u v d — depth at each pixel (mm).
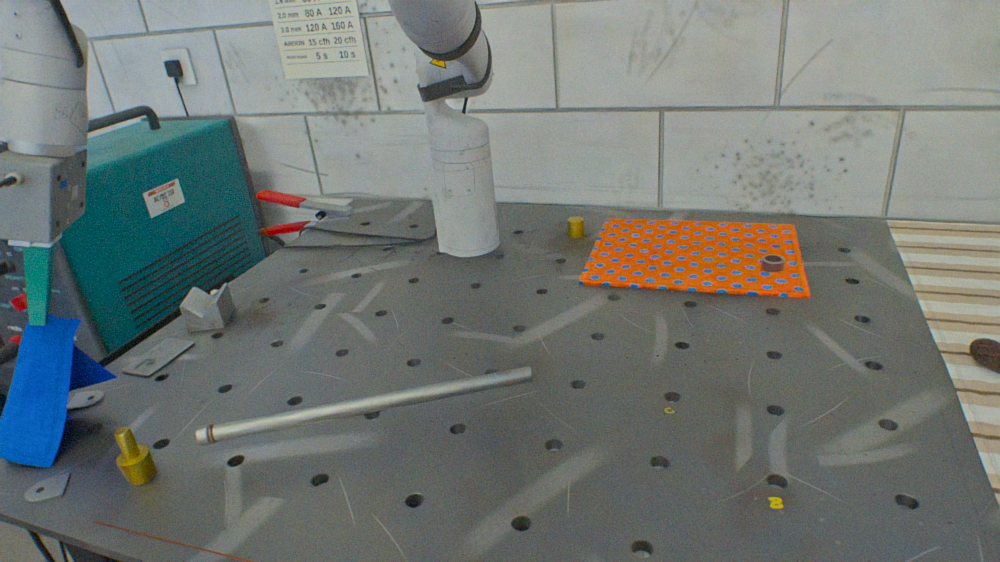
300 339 846
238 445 663
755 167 1198
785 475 559
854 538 494
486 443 633
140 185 1217
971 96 1030
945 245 915
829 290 835
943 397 629
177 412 724
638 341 770
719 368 707
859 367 685
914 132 1082
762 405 645
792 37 1081
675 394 678
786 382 674
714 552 496
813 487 544
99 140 1344
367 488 592
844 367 687
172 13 1478
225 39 1462
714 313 810
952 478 537
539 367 741
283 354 816
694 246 980
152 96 1610
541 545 518
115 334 1191
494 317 852
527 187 1375
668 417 643
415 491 584
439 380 735
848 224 1011
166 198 1274
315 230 1199
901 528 498
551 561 503
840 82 1087
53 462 663
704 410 647
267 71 1462
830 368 688
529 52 1244
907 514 509
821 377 676
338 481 604
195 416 715
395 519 556
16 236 565
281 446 656
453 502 568
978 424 589
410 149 1429
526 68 1260
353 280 992
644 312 828
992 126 1038
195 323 885
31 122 569
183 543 551
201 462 644
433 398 650
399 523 552
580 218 1058
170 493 608
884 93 1071
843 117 1109
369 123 1434
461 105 1341
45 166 557
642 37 1162
